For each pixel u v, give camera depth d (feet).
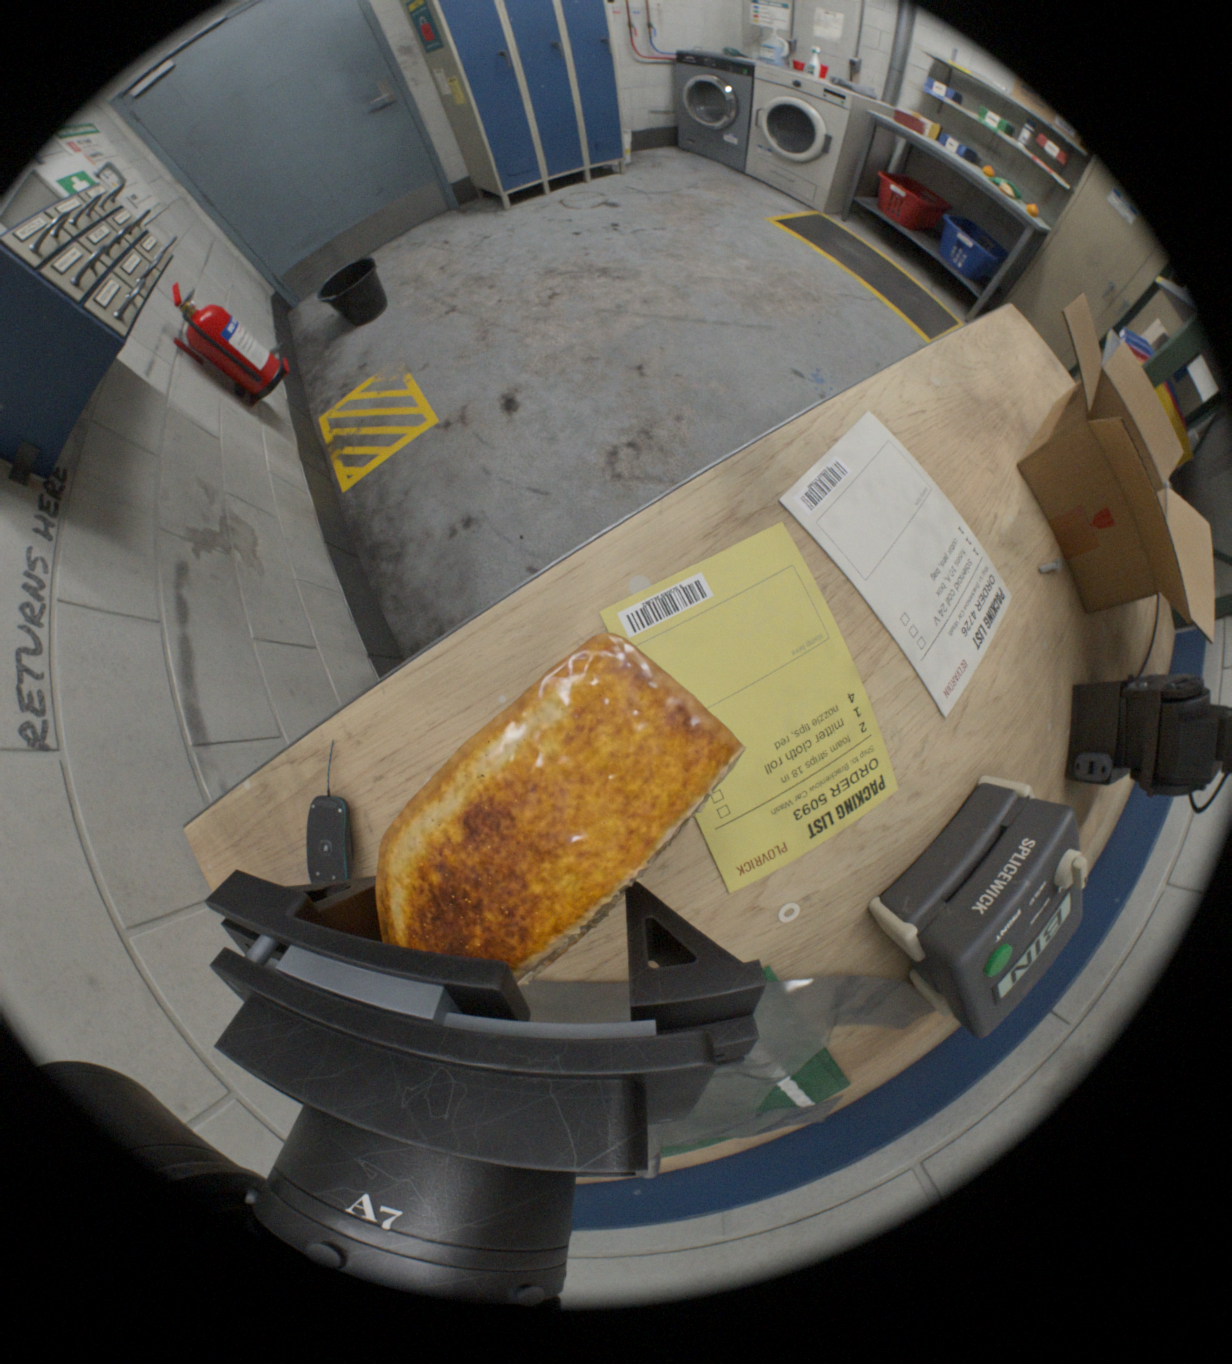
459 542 4.089
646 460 3.947
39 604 0.629
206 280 2.705
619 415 4.082
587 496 3.969
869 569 0.755
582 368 4.265
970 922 0.330
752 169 4.605
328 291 4.531
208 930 0.765
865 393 0.829
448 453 4.310
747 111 3.158
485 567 3.998
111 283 0.514
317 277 5.489
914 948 0.420
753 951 0.650
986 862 0.410
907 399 0.806
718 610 0.796
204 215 2.609
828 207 4.182
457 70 2.020
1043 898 0.240
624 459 3.983
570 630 0.841
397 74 2.009
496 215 5.324
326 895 0.294
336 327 5.257
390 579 4.144
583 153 4.466
